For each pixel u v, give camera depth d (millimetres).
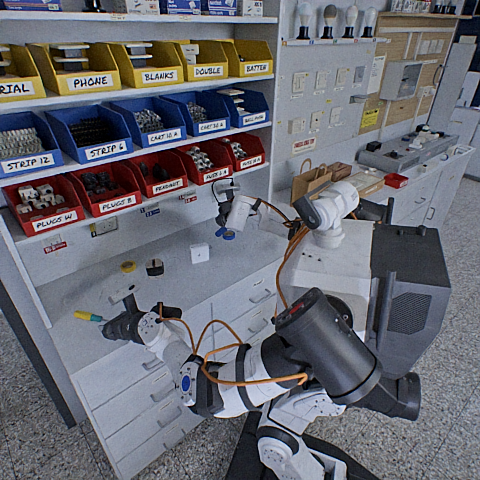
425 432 1675
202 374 604
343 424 1703
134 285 900
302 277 595
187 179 1265
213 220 1657
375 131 2417
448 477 1510
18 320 1243
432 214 2599
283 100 1567
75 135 966
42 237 935
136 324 871
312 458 1231
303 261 623
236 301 1356
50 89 877
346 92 1866
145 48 1092
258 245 1477
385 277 558
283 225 1116
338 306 563
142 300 1178
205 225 1615
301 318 469
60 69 980
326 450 1441
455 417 1741
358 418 1730
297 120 1641
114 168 1176
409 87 2292
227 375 578
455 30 2564
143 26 1092
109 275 1290
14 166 824
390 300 529
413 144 2388
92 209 990
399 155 2243
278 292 656
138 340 871
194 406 604
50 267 1236
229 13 1055
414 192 2215
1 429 1660
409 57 2248
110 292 1210
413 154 2265
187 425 1533
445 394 1848
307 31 1448
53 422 1692
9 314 1210
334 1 1603
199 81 1050
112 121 1021
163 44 1010
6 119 949
